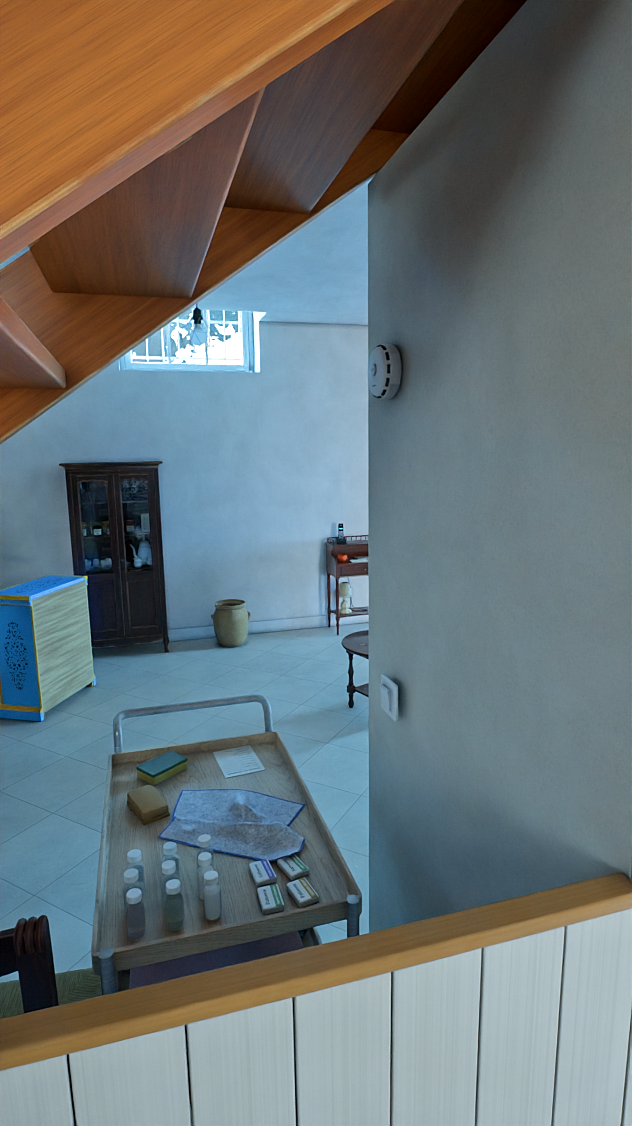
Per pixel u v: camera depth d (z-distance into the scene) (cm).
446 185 103.7
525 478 87.7
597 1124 74.8
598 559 74.6
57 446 495.2
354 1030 62.4
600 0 68.3
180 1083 57.8
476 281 96.7
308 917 106.9
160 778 153.6
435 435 113.3
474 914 67.2
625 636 71.1
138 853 114.1
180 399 515.3
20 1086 53.5
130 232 87.7
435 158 106.7
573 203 74.7
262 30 45.5
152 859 124.9
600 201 70.5
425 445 117.5
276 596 565.6
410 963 62.4
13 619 378.1
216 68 45.0
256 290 421.9
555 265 78.7
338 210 282.3
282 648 519.9
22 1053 52.6
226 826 133.2
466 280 99.6
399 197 121.5
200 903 112.5
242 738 172.4
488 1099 69.1
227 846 128.3
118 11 42.8
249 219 127.2
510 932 65.4
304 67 79.8
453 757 114.3
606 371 71.4
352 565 545.4
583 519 76.7
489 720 101.2
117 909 111.2
